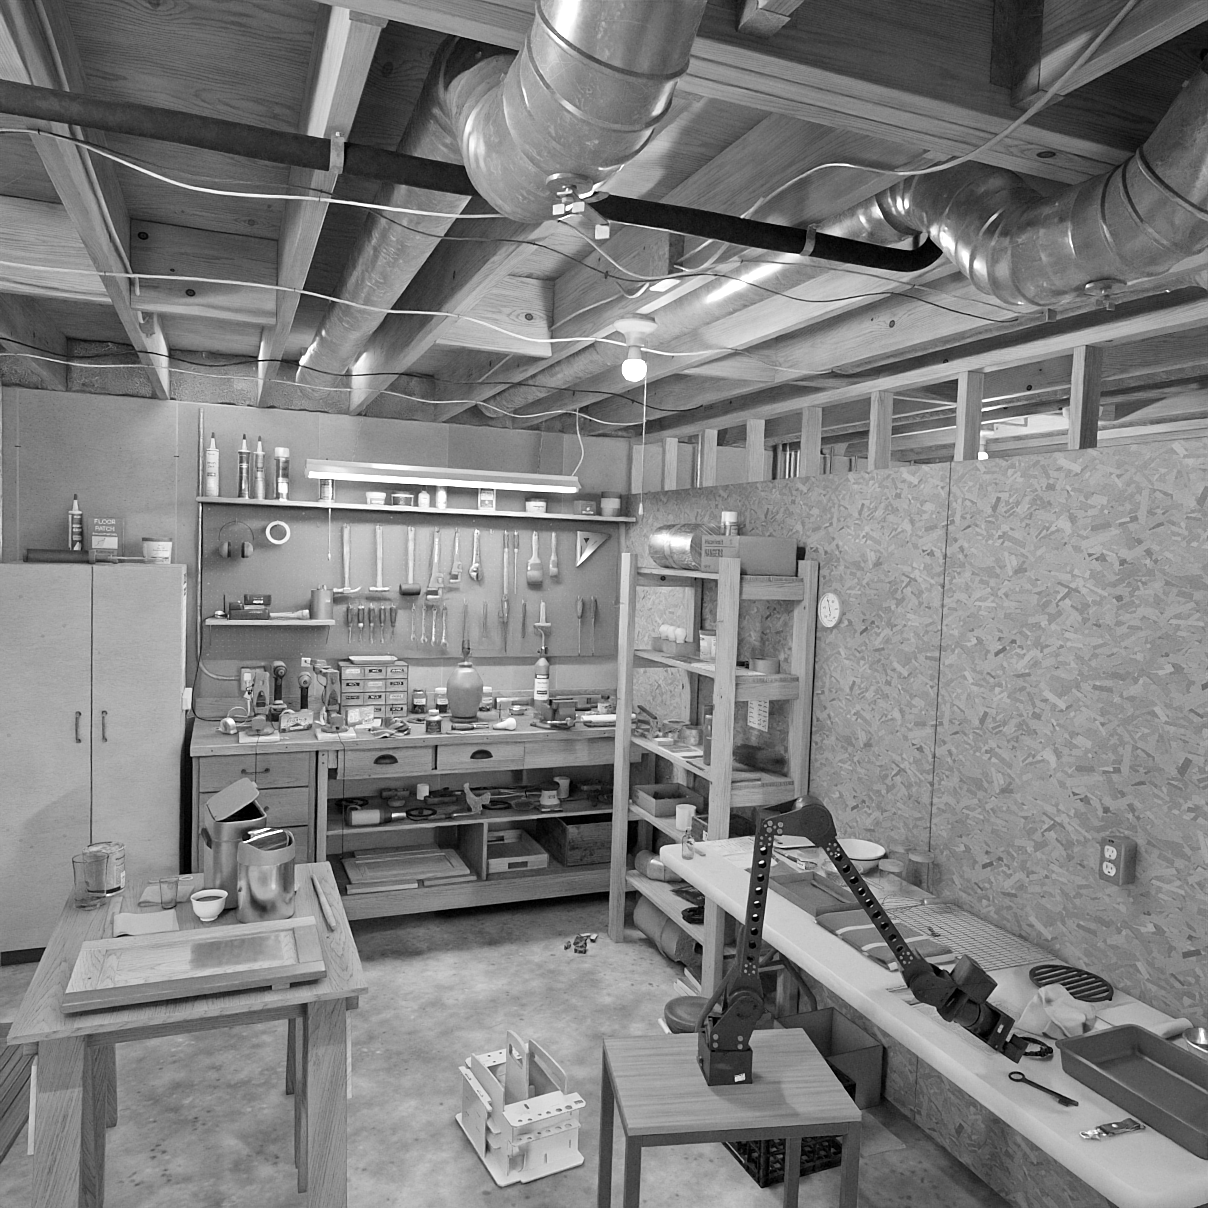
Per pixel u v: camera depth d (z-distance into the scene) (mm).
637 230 2332
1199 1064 1810
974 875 2668
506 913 4434
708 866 2986
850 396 3249
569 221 2387
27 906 3722
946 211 1531
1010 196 1456
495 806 4443
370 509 4413
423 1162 2635
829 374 3278
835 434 4637
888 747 3020
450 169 1426
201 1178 2538
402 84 1701
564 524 4882
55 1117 2034
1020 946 2450
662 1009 3561
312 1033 2244
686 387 3872
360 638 4492
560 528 4875
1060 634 2402
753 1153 2726
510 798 4593
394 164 1395
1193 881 2066
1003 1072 1842
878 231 1753
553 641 4902
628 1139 1688
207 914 2464
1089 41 1108
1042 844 2448
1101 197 1258
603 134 935
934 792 2822
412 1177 2571
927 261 1768
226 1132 2737
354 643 4520
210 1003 2047
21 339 3179
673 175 2071
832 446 5405
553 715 4272
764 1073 1878
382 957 3920
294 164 1363
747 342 2638
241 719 4282
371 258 2084
